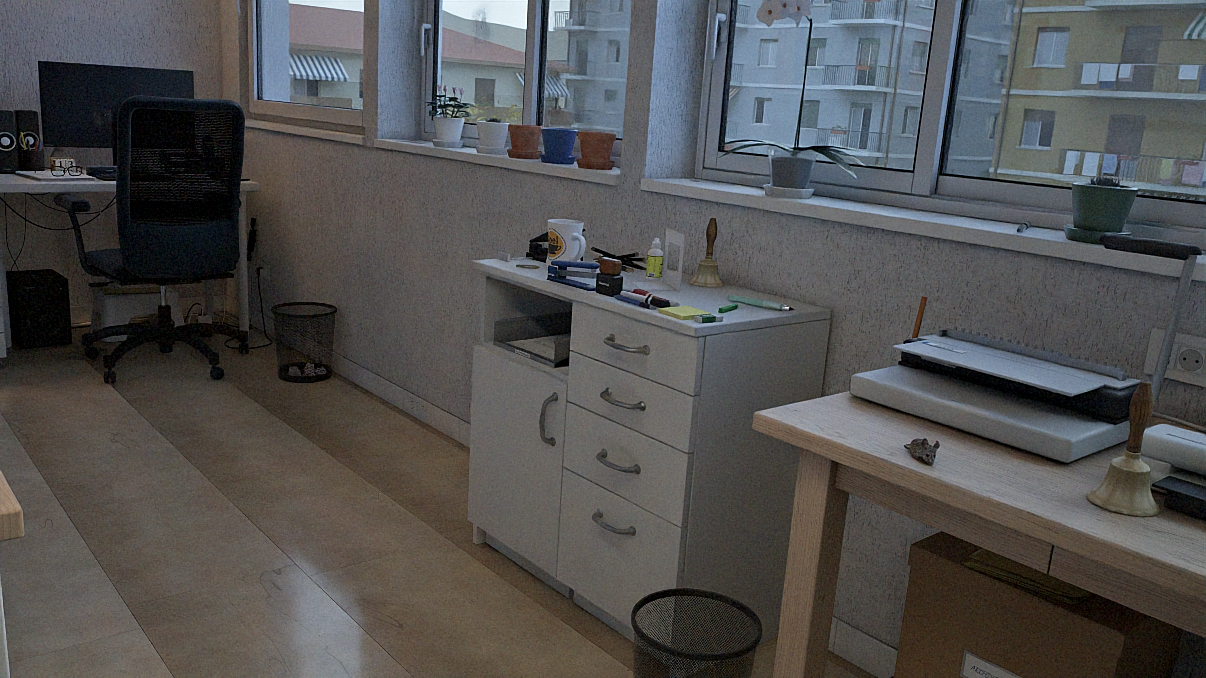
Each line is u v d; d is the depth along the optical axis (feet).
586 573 7.410
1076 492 4.125
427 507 9.465
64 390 12.176
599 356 7.019
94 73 14.048
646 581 6.875
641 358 6.671
